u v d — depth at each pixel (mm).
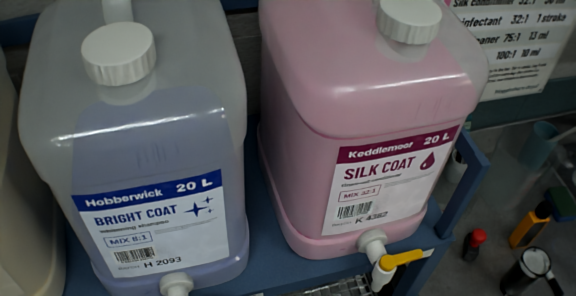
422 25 447
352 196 604
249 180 814
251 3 708
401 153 562
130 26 418
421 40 462
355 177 573
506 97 1125
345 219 645
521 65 1044
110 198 473
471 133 1186
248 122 902
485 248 1087
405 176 605
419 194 657
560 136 1129
